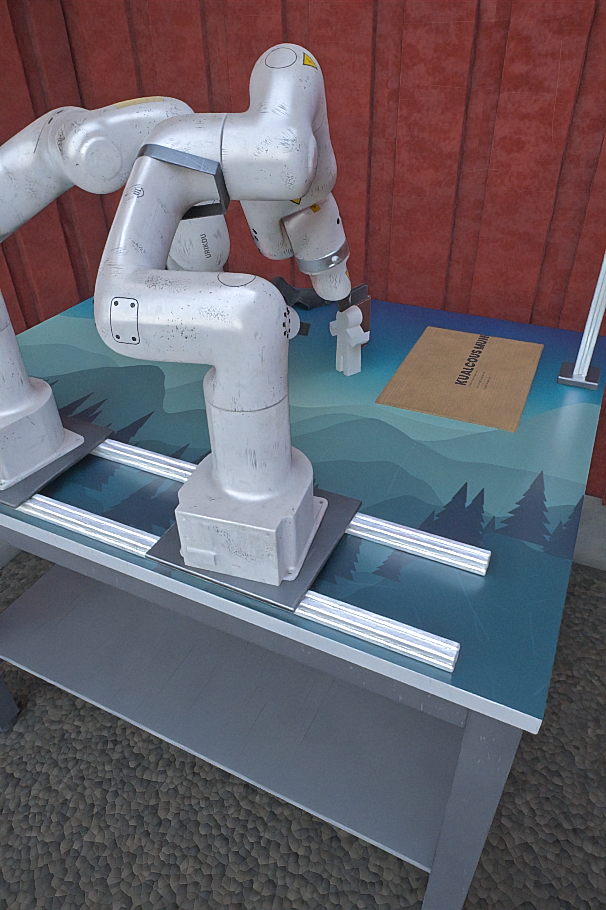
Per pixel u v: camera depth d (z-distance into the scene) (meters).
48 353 1.106
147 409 0.942
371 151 1.352
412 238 1.398
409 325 1.171
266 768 1.017
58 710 1.369
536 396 0.949
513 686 0.546
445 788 0.985
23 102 1.433
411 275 1.446
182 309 0.508
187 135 0.592
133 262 0.535
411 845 0.919
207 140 0.590
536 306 1.379
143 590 0.720
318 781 0.998
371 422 0.899
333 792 0.984
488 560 0.644
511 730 0.561
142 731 1.325
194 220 0.744
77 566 0.760
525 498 0.754
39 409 0.756
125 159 0.674
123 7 1.399
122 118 0.659
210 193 0.624
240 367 0.523
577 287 1.302
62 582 1.361
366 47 1.231
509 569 0.659
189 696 1.127
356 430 0.883
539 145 1.193
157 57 1.428
